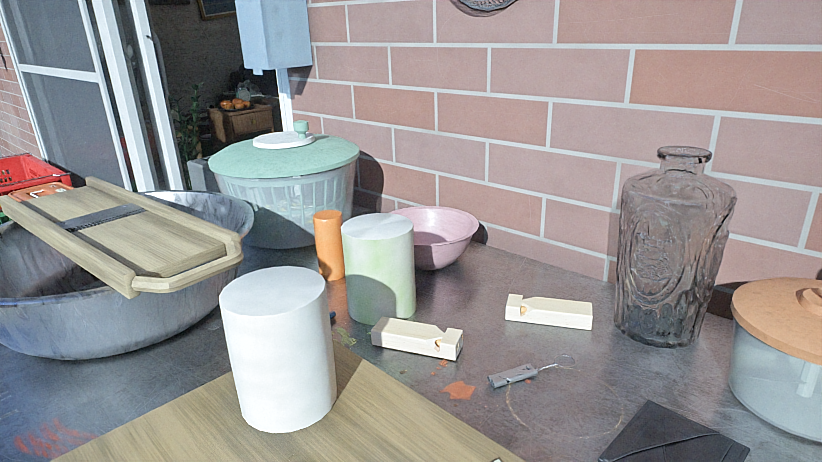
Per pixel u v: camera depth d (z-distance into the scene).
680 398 0.482
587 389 0.498
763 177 0.554
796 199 0.540
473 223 0.754
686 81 0.577
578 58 0.652
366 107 0.944
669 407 0.471
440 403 0.487
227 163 0.783
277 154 0.791
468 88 0.779
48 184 2.119
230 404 0.461
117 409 0.496
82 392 0.521
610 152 0.660
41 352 0.538
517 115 0.736
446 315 0.630
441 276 0.724
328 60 0.977
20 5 2.438
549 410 0.474
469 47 0.756
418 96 0.851
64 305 0.499
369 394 0.466
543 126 0.713
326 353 0.433
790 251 0.557
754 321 0.434
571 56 0.657
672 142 0.606
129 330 0.543
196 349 0.583
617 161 0.657
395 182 0.951
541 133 0.718
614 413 0.467
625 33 0.605
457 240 0.696
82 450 0.417
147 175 1.960
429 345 0.548
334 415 0.443
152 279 0.467
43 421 0.485
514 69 0.717
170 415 0.451
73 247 0.538
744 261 0.591
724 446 0.422
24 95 2.680
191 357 0.569
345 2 0.901
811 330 0.410
